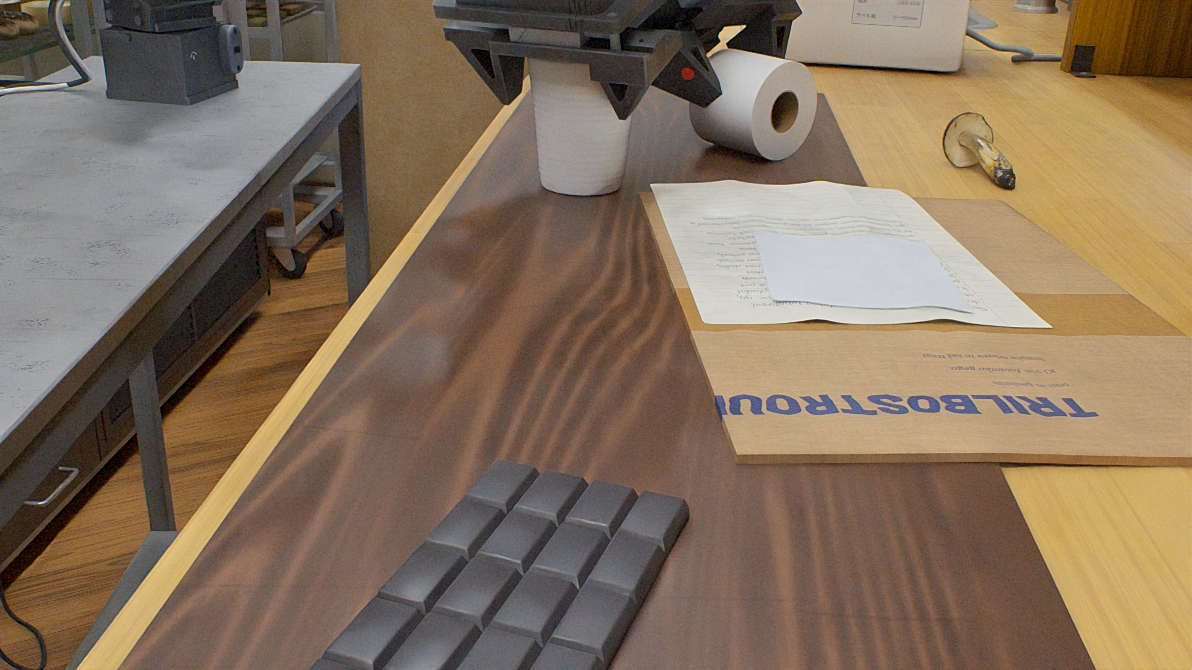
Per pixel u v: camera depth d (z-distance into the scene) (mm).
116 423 1941
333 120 1183
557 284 514
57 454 555
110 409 1919
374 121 2075
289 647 281
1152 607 310
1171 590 317
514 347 449
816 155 742
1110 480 372
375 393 409
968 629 295
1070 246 593
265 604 296
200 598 297
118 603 1254
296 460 364
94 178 864
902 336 462
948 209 633
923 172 720
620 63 557
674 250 551
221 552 317
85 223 766
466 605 287
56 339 593
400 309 482
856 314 482
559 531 319
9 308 629
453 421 391
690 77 709
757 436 380
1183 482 372
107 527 1833
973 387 420
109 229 756
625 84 563
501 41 581
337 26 3265
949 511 348
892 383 421
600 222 599
